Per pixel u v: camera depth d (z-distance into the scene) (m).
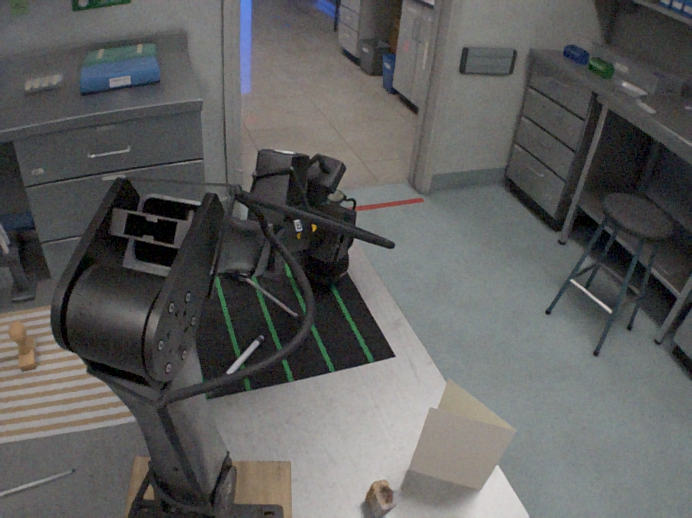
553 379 2.007
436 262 2.555
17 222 2.085
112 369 0.357
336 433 0.715
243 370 0.343
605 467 1.675
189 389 0.321
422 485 0.658
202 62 2.146
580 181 2.538
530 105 2.767
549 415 1.863
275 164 0.586
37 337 0.790
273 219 0.600
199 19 2.021
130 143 1.645
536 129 2.763
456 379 1.983
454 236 2.744
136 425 0.689
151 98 1.621
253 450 0.681
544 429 1.811
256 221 0.562
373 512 0.612
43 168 1.566
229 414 0.724
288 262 0.448
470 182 3.153
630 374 2.042
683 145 1.842
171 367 0.315
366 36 4.734
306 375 0.792
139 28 1.945
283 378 0.783
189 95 1.651
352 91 4.330
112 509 0.582
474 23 2.482
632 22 2.612
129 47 1.906
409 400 0.770
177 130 1.683
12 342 0.773
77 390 0.720
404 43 3.890
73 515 0.564
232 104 2.312
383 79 4.445
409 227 2.774
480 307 2.321
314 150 3.392
